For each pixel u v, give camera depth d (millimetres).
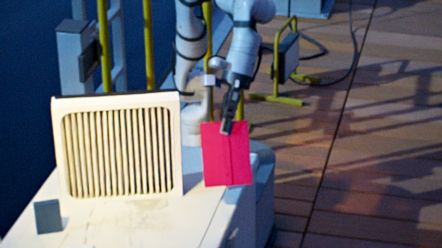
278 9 5237
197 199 2682
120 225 2581
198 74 3157
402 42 4907
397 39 4938
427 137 4101
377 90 4468
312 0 5169
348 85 4513
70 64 3240
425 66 4674
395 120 4229
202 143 2555
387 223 3576
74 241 2522
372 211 3642
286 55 4318
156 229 2564
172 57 3112
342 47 4865
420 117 4248
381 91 4459
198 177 2777
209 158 2555
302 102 4337
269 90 4480
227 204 2664
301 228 3559
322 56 4779
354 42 4893
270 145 4062
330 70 4648
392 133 4134
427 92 4446
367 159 3959
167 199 2683
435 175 3848
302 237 3518
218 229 2565
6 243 2520
